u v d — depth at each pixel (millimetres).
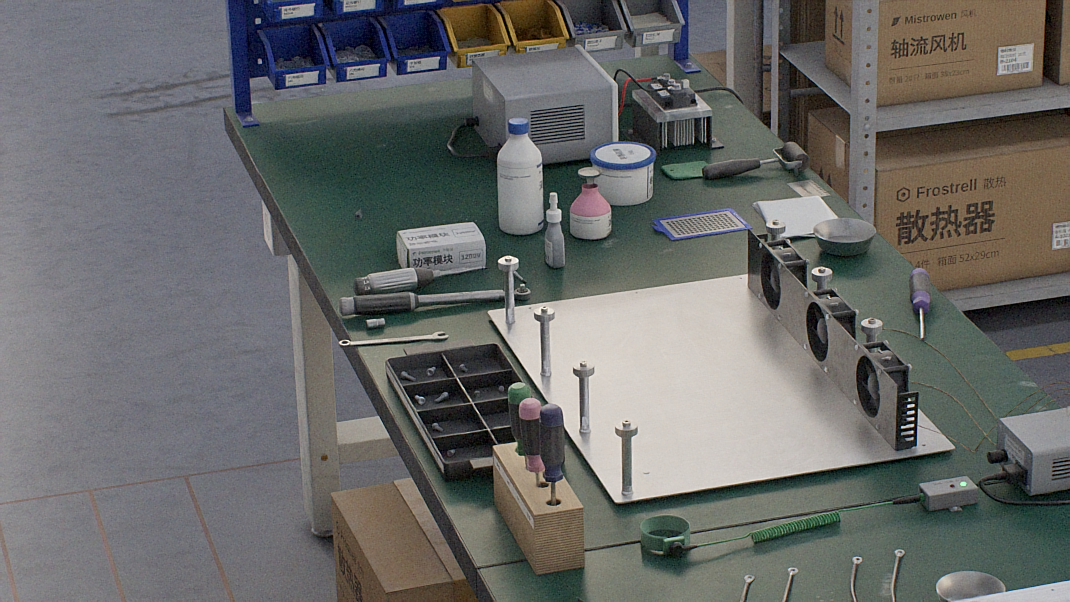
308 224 4608
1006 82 5838
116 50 7936
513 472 3605
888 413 3803
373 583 4734
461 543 3617
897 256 4431
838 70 5940
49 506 5438
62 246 6631
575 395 3978
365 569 4781
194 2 8322
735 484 3724
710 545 3592
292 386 5904
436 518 3751
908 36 5731
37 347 6112
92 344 6120
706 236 4523
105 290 6387
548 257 4418
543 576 3529
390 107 5110
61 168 7099
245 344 6102
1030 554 3551
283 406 5818
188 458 5611
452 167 4828
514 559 3571
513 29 5080
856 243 4404
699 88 5165
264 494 5464
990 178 5905
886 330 4178
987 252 5974
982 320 6128
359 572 4833
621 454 3684
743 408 3928
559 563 3537
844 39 5880
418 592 4663
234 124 5049
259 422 5752
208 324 6203
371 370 4092
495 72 4849
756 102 6422
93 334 6168
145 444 5672
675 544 3556
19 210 6846
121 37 8040
